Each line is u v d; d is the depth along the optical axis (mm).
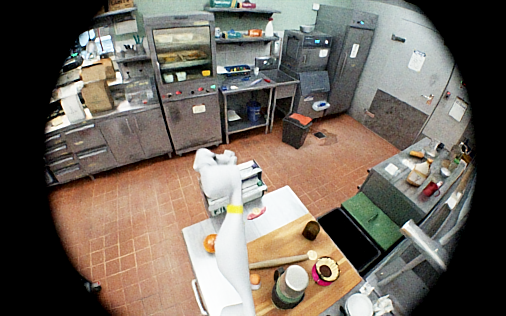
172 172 2572
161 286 1544
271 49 3176
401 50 2791
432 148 1778
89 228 1845
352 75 3405
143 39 2207
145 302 1425
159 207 2149
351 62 3183
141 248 1775
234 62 3010
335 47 3043
